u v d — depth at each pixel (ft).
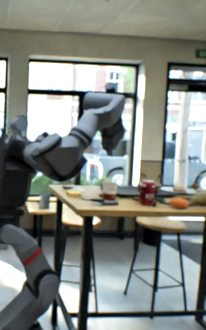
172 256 9.524
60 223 5.677
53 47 10.752
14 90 10.775
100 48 10.830
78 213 3.897
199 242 10.902
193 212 3.968
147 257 9.395
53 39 10.736
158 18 9.209
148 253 9.738
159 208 4.083
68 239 10.873
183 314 5.042
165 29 10.084
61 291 7.126
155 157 11.151
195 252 9.881
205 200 4.240
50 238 10.916
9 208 3.965
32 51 10.726
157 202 4.489
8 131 9.982
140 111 11.157
